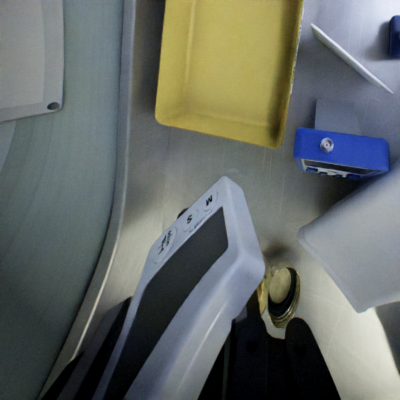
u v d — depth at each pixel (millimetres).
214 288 108
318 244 297
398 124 327
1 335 283
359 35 330
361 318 355
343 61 337
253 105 365
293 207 366
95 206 307
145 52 329
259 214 379
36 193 252
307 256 366
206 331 108
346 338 361
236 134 326
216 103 378
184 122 345
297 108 355
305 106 352
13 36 211
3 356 293
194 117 367
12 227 250
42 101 229
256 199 378
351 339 360
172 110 369
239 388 98
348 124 280
